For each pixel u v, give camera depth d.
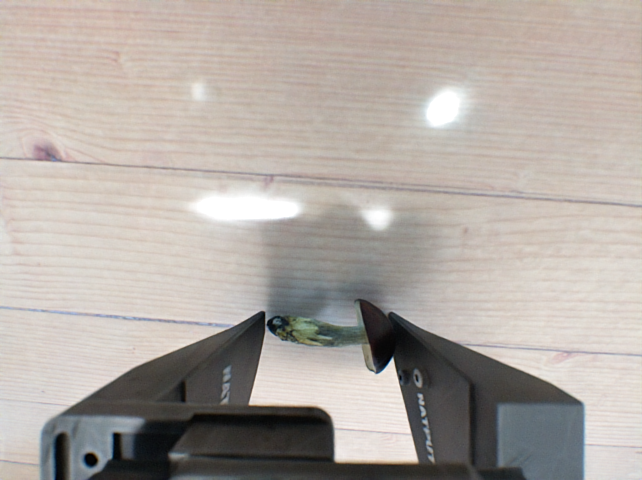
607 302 0.127
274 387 0.158
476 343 0.139
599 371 0.145
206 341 0.087
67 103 0.099
